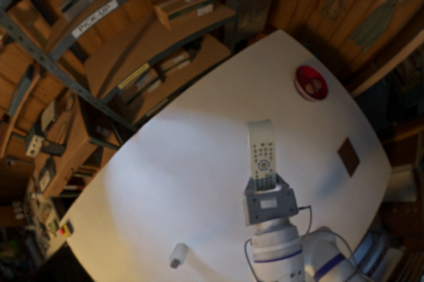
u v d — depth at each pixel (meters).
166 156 0.607
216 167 0.599
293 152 0.614
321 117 0.656
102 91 0.581
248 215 0.271
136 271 0.465
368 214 0.517
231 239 0.527
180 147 0.616
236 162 0.604
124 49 0.644
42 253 0.371
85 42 0.567
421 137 0.527
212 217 0.550
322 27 1.174
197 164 0.601
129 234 0.517
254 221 0.262
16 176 0.463
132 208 0.549
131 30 0.685
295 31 1.538
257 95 0.676
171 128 0.635
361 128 0.647
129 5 0.594
